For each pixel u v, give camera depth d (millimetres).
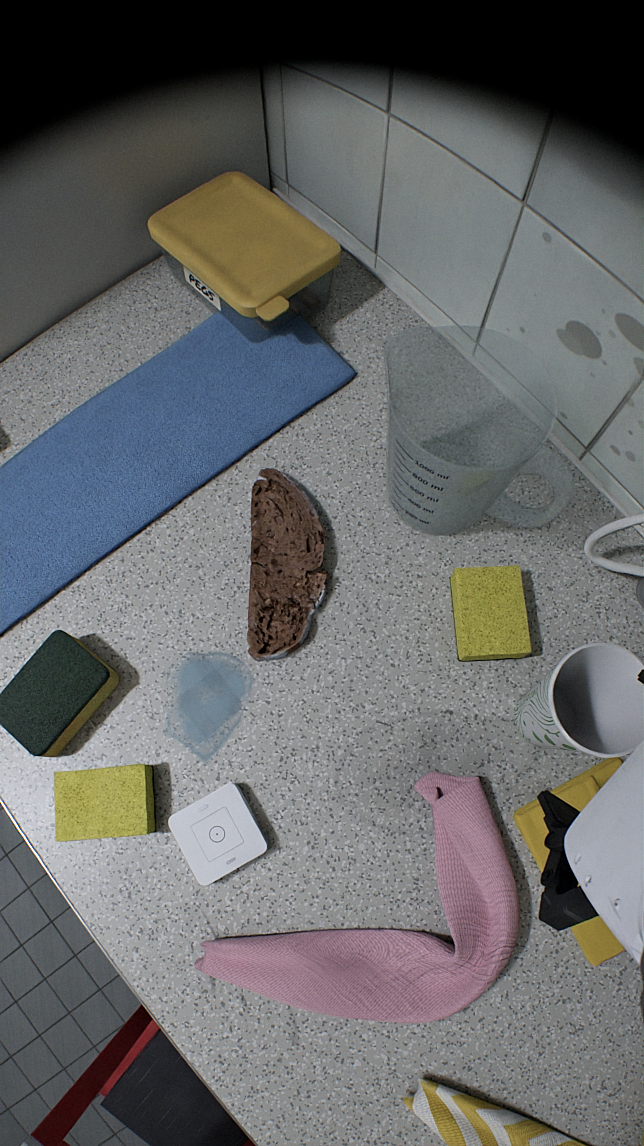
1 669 487
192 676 482
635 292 345
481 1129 405
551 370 461
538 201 350
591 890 238
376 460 515
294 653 485
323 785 465
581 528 500
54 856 459
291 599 483
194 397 520
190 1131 932
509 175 351
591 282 368
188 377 523
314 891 451
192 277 511
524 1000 433
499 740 469
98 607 495
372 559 498
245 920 448
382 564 497
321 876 453
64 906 1311
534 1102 418
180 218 492
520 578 469
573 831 279
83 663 454
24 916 1308
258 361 523
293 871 454
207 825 446
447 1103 411
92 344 544
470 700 475
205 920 448
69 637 458
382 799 463
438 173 399
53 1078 1240
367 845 456
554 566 495
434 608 490
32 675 453
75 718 455
